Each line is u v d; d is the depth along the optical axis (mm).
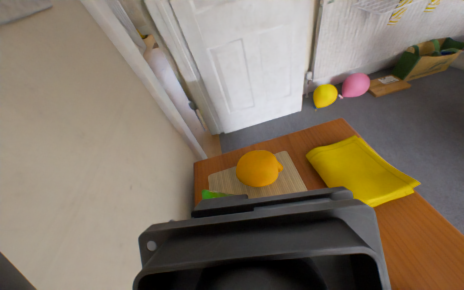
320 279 62
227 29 1022
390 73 1713
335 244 56
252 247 61
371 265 56
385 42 1520
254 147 439
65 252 144
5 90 140
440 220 275
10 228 121
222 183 387
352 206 70
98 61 245
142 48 3861
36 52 171
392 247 264
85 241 159
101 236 174
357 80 1498
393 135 1303
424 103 1436
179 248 67
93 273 159
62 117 172
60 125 168
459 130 1234
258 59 1198
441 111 1358
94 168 188
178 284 78
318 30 1321
